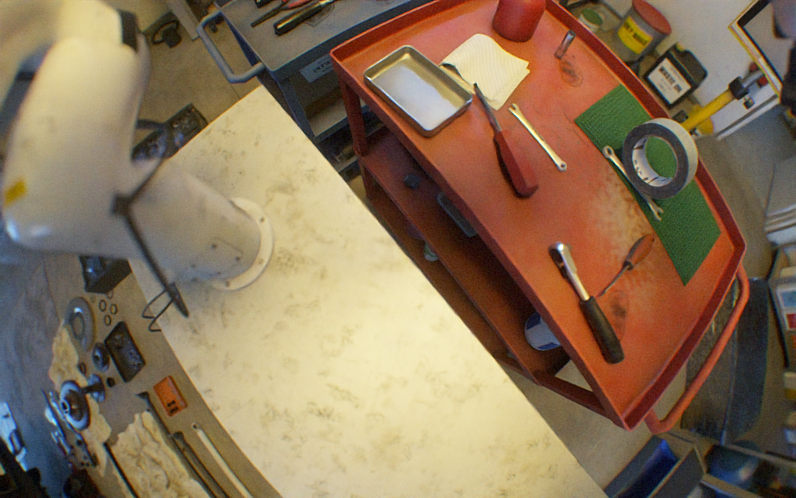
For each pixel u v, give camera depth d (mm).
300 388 363
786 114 1492
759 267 1257
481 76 458
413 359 370
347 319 379
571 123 451
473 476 341
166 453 1089
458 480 340
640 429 1123
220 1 615
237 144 423
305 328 377
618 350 358
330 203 405
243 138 424
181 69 1489
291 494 335
